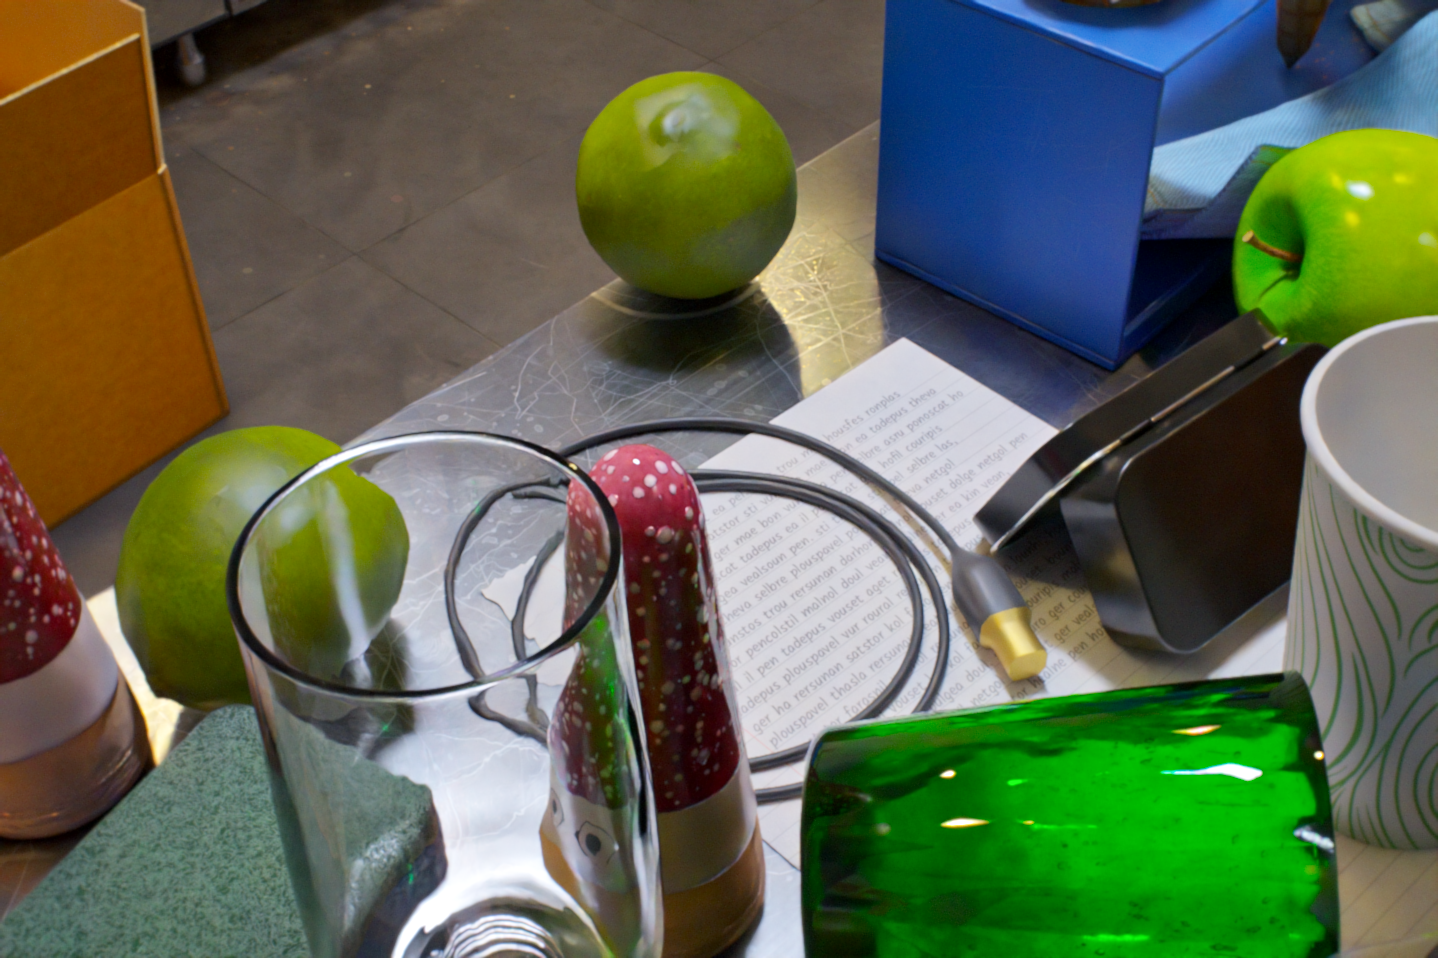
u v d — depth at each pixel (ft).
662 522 1.132
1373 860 1.442
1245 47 2.342
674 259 1.854
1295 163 1.739
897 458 1.798
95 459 6.014
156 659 1.448
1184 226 1.899
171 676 1.450
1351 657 1.324
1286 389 1.605
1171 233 1.919
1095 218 1.799
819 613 1.648
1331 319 1.690
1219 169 2.061
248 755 1.411
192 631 1.425
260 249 7.136
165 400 6.146
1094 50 1.694
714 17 8.404
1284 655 1.446
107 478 6.091
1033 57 1.747
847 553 1.703
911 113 1.894
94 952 1.285
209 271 7.037
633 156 1.828
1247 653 1.603
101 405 5.935
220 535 1.426
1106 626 1.587
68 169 5.409
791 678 1.593
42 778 1.437
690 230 1.831
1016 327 1.950
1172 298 1.919
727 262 1.869
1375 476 1.436
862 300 1.991
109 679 1.463
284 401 6.458
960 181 1.897
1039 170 1.816
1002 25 1.753
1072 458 1.542
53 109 5.229
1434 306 1.665
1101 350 1.886
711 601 1.198
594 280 6.943
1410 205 1.665
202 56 8.009
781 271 2.032
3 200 5.277
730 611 1.652
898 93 1.892
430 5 8.543
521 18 8.434
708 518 1.742
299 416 6.396
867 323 1.961
